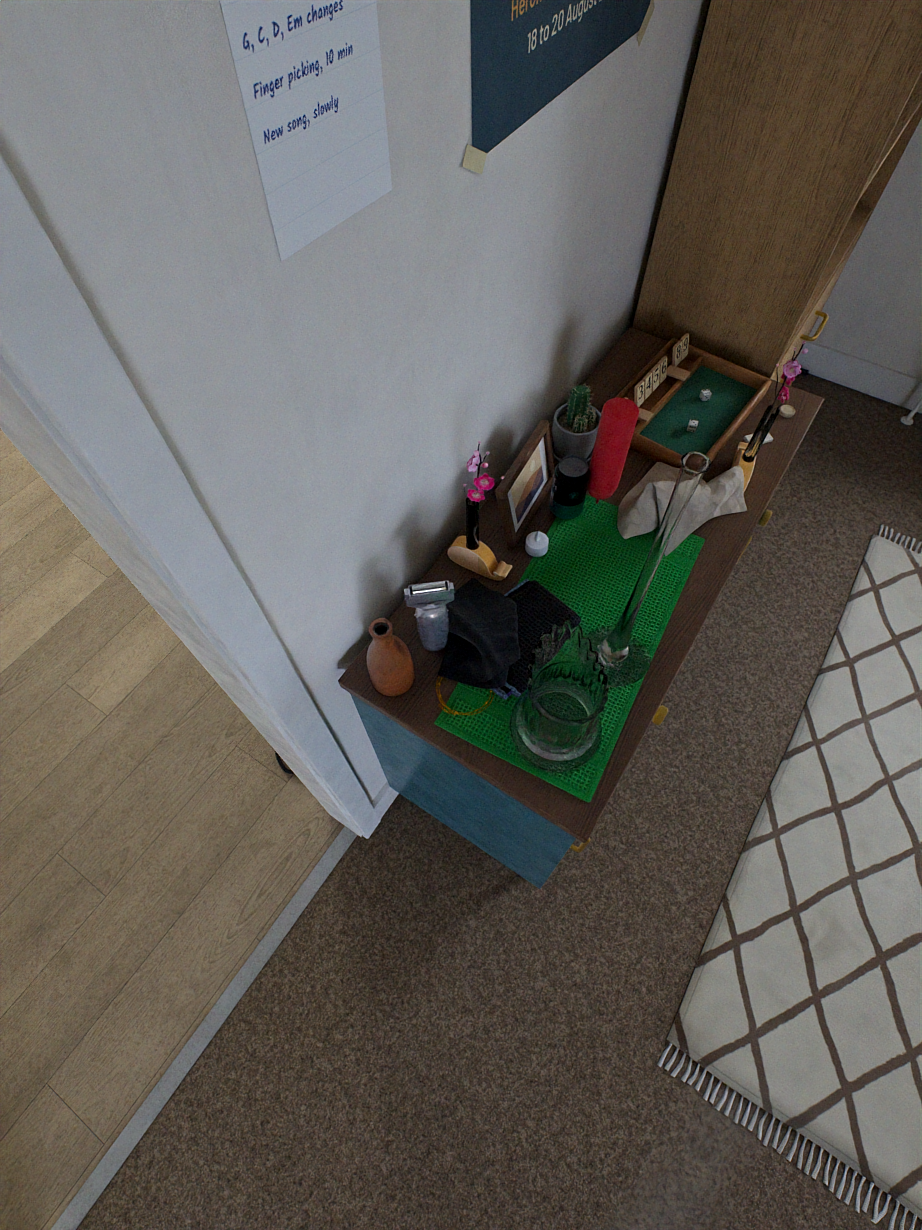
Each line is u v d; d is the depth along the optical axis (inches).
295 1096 50.82
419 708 35.64
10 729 67.10
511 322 35.63
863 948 55.37
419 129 22.25
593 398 48.32
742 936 55.98
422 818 61.80
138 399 17.13
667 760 64.38
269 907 57.95
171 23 14.12
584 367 50.50
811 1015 52.93
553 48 26.61
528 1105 50.31
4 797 63.43
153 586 23.97
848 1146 48.58
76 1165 48.86
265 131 17.28
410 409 30.82
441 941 56.31
